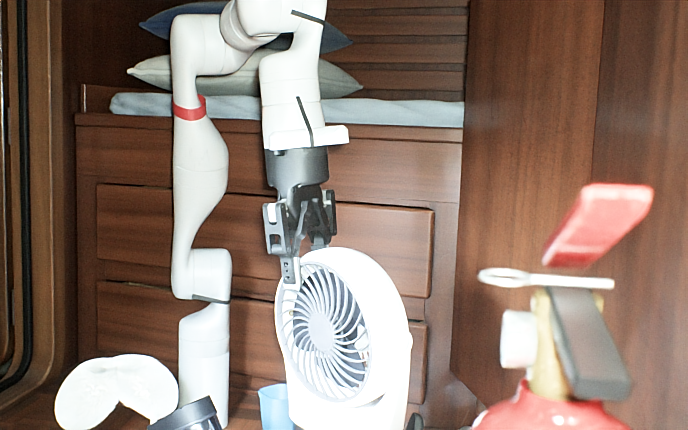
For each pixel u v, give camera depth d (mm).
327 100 1463
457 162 1313
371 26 2092
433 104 1372
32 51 1464
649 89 537
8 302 1570
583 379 270
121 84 1803
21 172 1485
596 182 721
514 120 1010
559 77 885
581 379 270
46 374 1519
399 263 1350
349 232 1377
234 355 1493
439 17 2023
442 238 1338
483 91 1123
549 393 357
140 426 1344
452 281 1340
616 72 656
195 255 1297
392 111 1384
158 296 1542
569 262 363
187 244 1256
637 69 577
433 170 1330
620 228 291
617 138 636
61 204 1536
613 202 267
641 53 567
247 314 1472
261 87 854
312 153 845
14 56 1472
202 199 1209
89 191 1599
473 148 1161
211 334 1302
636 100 575
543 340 358
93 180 1592
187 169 1183
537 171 940
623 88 624
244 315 1475
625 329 568
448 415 1371
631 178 577
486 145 1108
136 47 1874
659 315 479
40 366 1531
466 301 1184
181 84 1118
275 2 816
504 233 1039
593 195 266
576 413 351
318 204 883
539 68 937
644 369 507
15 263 1527
